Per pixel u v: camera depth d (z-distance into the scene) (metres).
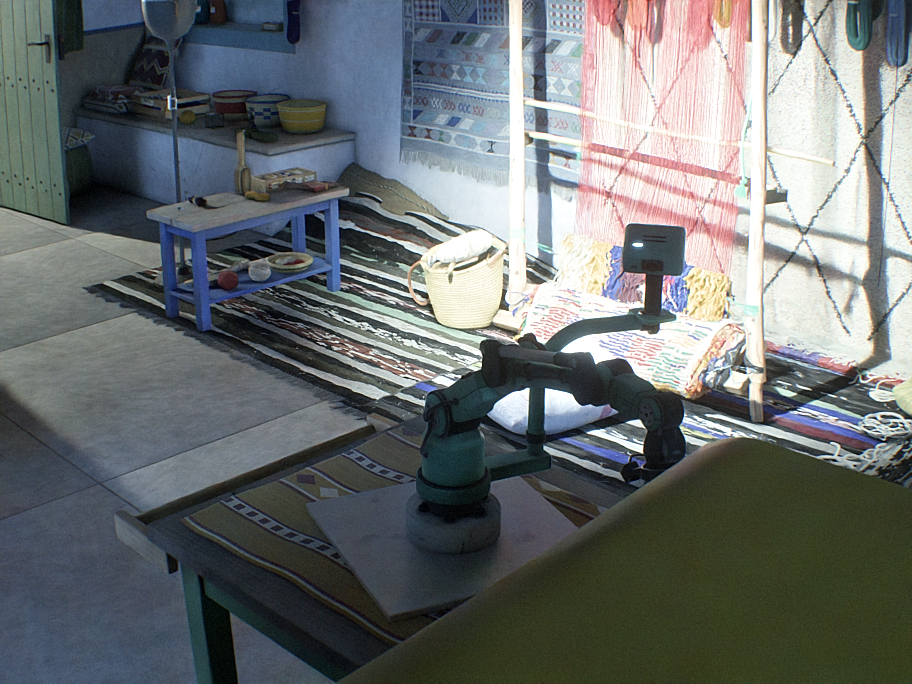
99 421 3.959
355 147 6.302
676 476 0.778
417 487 1.788
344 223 5.887
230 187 6.232
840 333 4.485
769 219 4.585
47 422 3.945
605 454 3.727
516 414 3.713
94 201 6.840
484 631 0.609
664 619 0.618
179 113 6.682
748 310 3.883
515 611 0.626
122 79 7.477
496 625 0.614
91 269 5.578
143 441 3.818
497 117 5.477
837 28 4.143
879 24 4.020
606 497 1.971
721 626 0.610
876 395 4.091
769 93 4.425
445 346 4.594
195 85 7.226
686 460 0.813
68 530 3.263
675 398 1.329
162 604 2.927
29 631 2.782
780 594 0.637
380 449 2.134
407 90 5.835
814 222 4.443
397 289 5.242
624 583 0.651
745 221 4.674
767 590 0.642
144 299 5.136
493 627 0.612
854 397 4.123
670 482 0.769
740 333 3.990
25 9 6.063
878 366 4.312
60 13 6.927
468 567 1.735
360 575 1.713
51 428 3.901
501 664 0.581
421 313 4.953
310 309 5.003
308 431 3.901
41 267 5.623
